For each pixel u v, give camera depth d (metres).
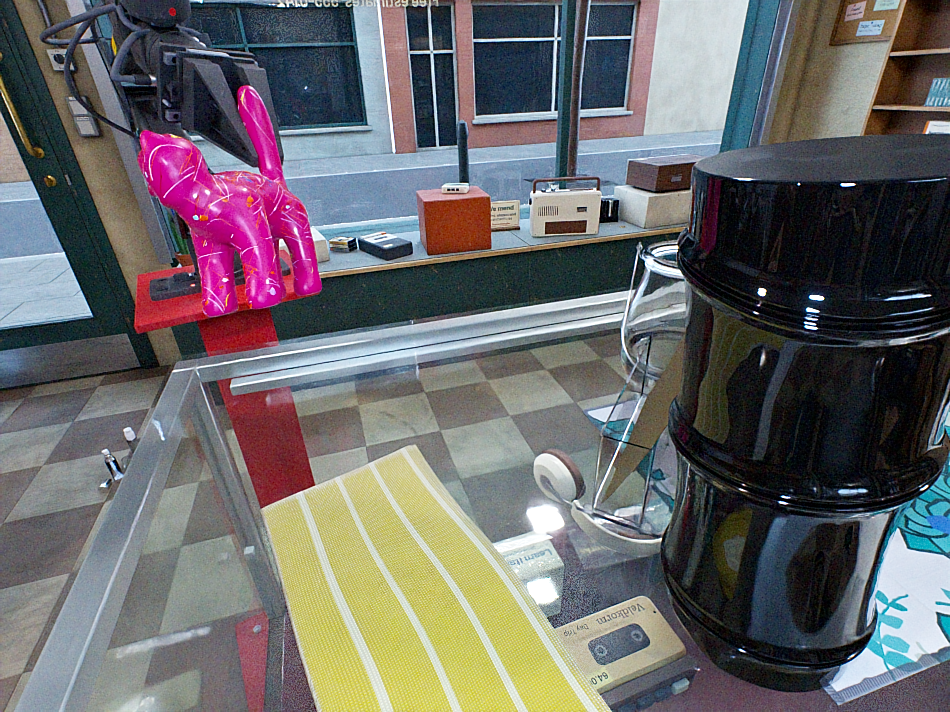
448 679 0.257
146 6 0.481
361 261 2.193
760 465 0.191
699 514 0.232
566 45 2.509
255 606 1.344
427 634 0.279
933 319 0.146
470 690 0.252
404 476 0.391
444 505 0.362
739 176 0.161
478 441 1.929
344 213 5.545
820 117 2.805
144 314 0.640
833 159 0.167
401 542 0.335
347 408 2.161
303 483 0.910
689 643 0.748
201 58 0.479
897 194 0.133
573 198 2.337
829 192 0.140
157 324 0.622
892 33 2.265
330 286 2.123
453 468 1.799
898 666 0.256
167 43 0.466
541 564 0.744
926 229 0.135
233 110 0.479
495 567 0.314
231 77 0.511
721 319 0.181
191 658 1.227
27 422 2.156
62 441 2.028
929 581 0.298
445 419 2.064
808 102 2.857
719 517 0.219
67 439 2.039
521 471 1.772
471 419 2.057
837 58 2.661
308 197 6.449
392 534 0.341
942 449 0.185
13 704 1.148
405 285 2.220
